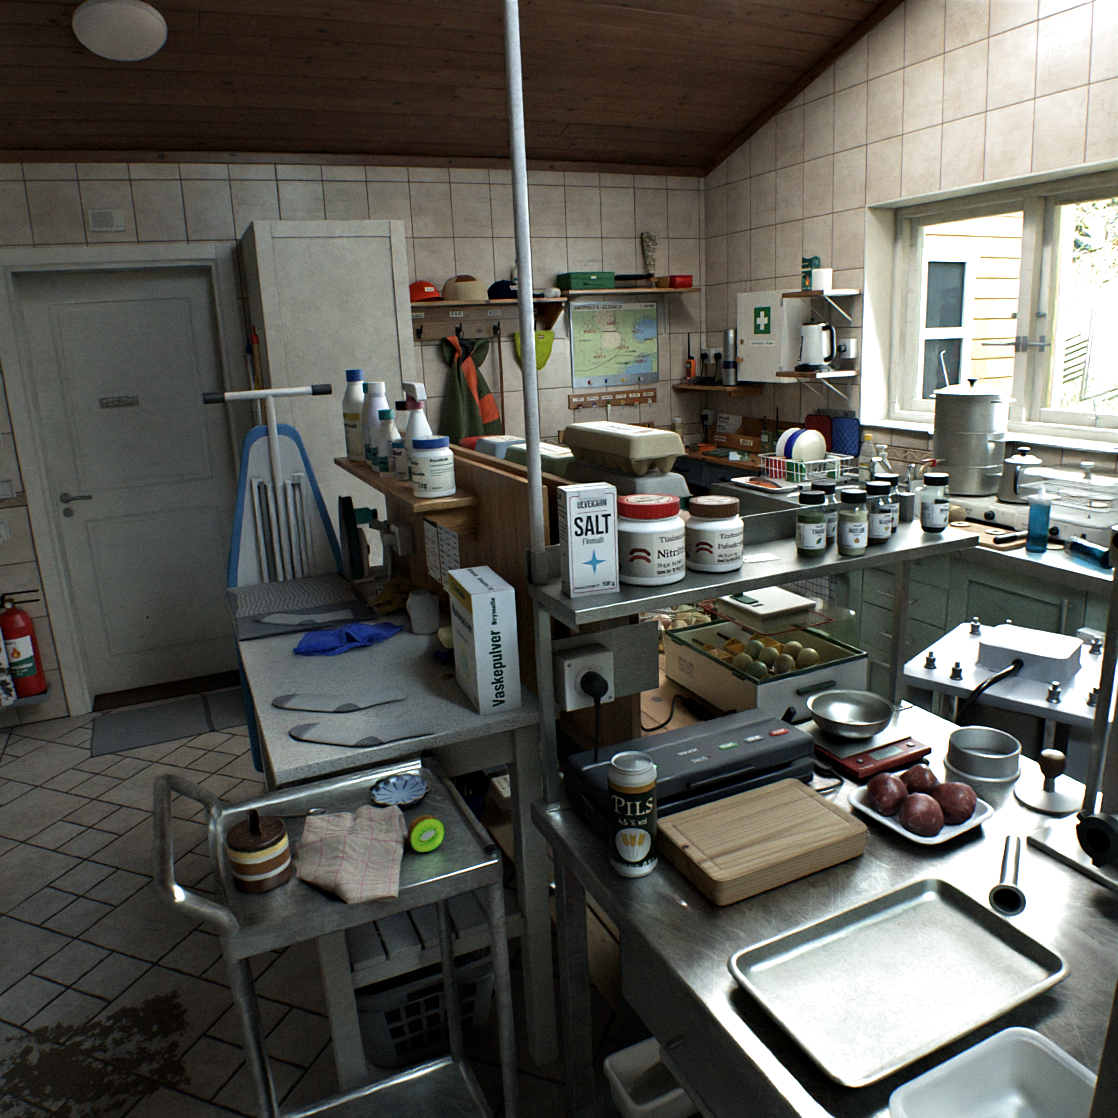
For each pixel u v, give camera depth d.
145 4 2.717
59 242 3.525
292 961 2.289
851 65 3.622
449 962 1.657
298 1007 2.125
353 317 3.579
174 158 3.623
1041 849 1.176
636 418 4.855
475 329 4.341
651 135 4.233
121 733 3.726
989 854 1.176
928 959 0.983
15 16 2.653
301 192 3.881
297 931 1.135
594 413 4.740
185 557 4.187
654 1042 1.536
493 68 3.451
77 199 3.518
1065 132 2.810
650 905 1.114
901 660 1.634
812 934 1.022
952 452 3.093
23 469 3.642
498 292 4.166
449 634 2.040
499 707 1.675
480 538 1.929
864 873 1.154
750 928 1.060
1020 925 1.031
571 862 1.251
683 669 1.814
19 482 3.655
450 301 4.017
